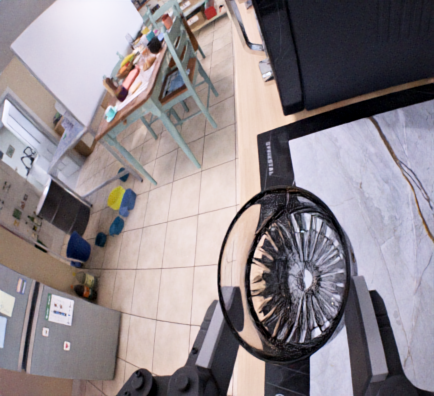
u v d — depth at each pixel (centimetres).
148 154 232.1
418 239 15.4
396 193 18.7
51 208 210.2
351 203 22.0
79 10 146.9
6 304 73.3
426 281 13.4
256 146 34.6
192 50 167.0
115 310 149.3
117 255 191.5
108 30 184.9
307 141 28.8
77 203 248.5
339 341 17.1
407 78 20.5
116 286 174.9
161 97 172.1
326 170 25.5
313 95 27.4
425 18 13.3
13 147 439.1
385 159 20.9
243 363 22.1
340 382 15.2
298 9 18.8
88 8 157.7
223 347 7.0
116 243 200.0
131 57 162.5
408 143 19.4
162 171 203.1
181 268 145.0
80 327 116.9
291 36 21.6
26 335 83.4
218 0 356.8
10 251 120.1
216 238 139.8
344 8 17.1
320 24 19.5
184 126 214.4
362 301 5.5
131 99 127.6
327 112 28.8
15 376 96.1
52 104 312.4
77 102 145.5
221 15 306.1
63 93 132.4
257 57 45.1
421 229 15.5
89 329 123.2
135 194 210.8
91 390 140.3
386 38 17.7
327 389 15.6
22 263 129.1
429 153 17.0
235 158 159.2
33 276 136.9
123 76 159.3
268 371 19.9
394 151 20.4
